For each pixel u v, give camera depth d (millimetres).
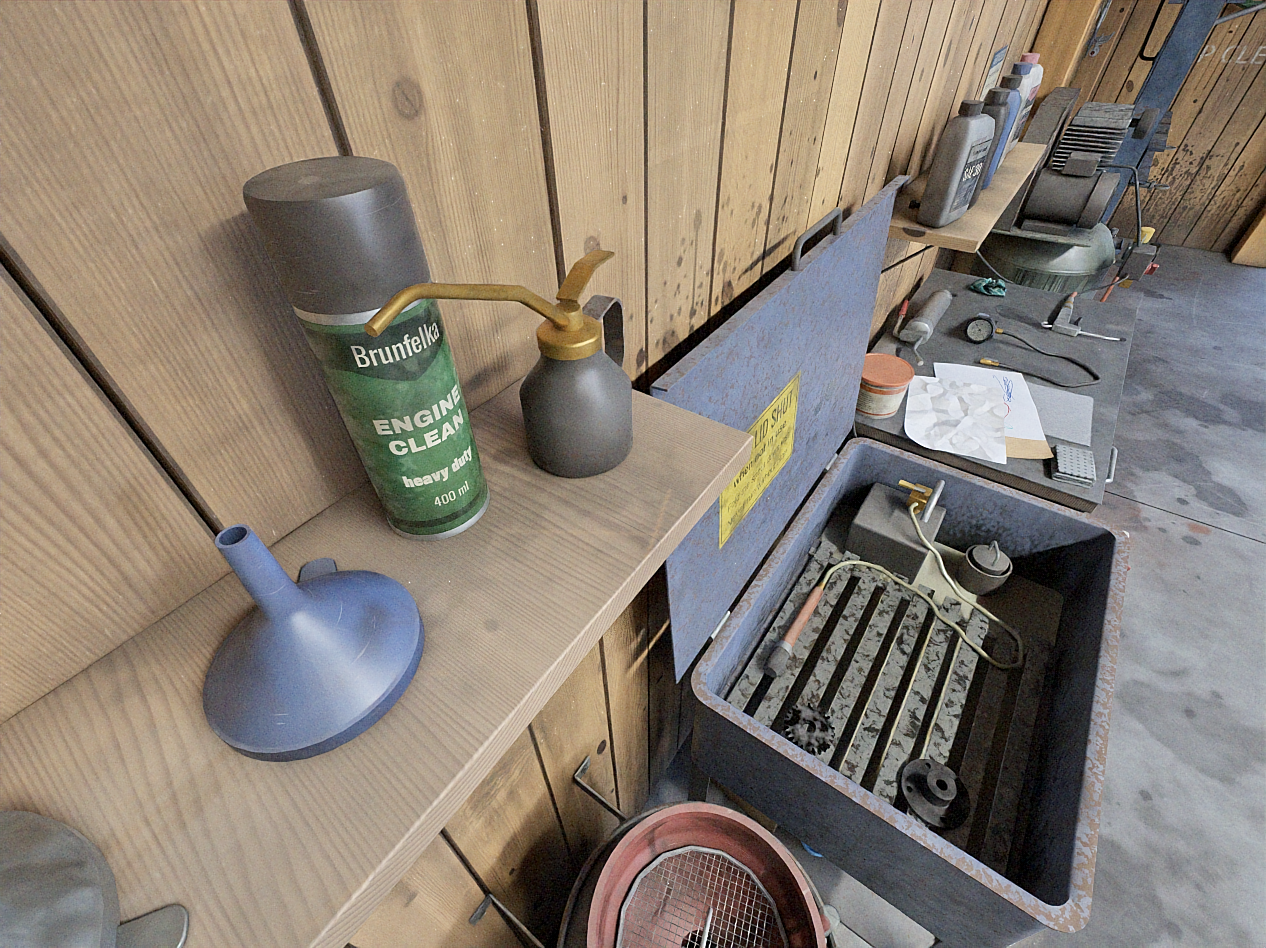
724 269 736
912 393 1461
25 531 263
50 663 291
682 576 777
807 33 681
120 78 234
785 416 920
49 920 208
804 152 804
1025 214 1888
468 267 408
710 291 735
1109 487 2436
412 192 352
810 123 783
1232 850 1490
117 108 236
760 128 676
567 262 488
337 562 349
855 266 972
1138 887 1436
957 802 912
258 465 337
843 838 891
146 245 259
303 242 236
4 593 266
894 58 959
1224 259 4001
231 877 233
